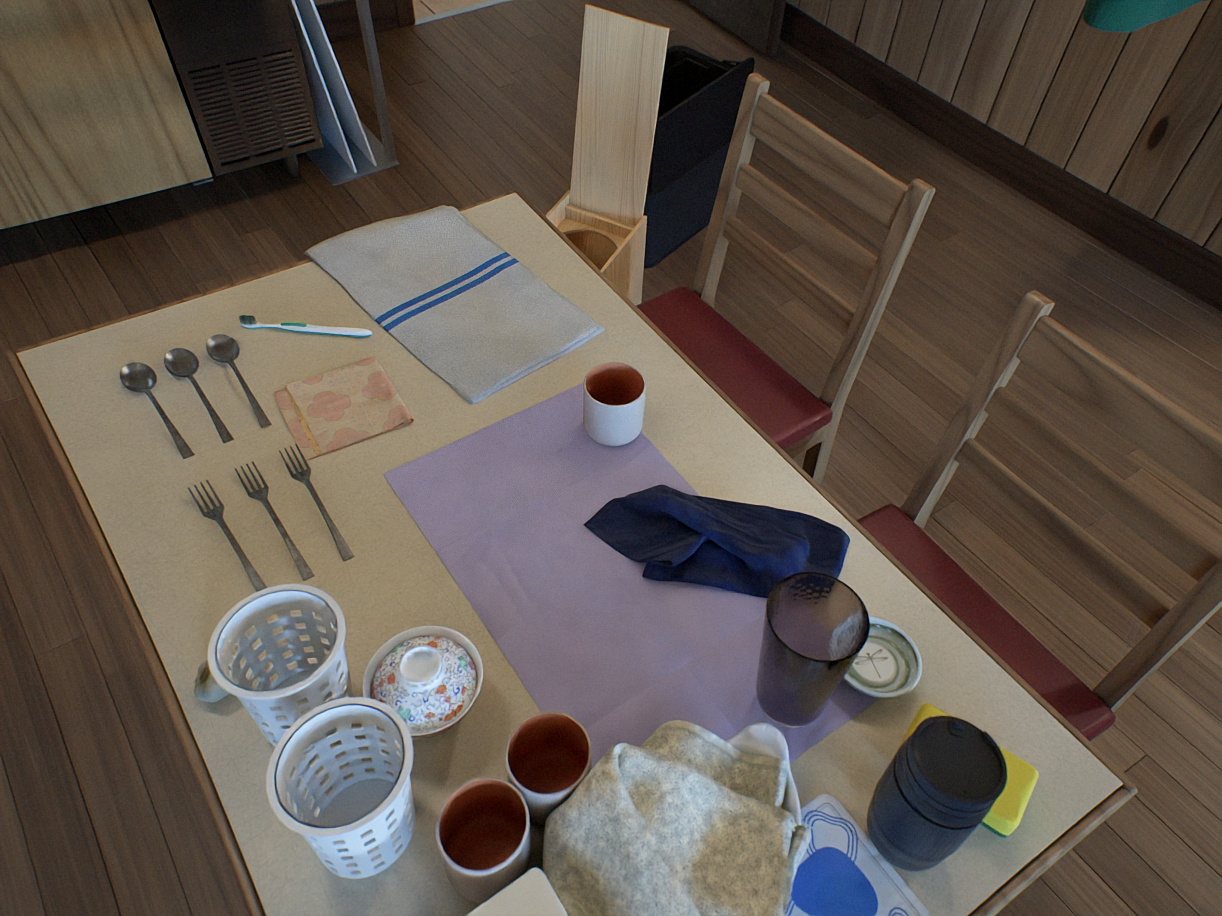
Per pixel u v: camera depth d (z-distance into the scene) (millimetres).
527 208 1562
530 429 1250
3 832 1663
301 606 938
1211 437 1175
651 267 2691
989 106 2953
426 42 3415
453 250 1475
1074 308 2638
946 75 3033
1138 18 1986
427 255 1464
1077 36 2667
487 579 1098
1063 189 2855
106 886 1612
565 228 2186
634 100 2004
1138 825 1745
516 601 1080
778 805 907
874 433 2316
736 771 935
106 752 1747
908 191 1473
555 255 1488
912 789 821
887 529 1546
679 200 2623
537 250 1494
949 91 3045
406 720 916
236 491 1166
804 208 1657
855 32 3258
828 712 1011
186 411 1245
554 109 3192
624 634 1059
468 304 1397
